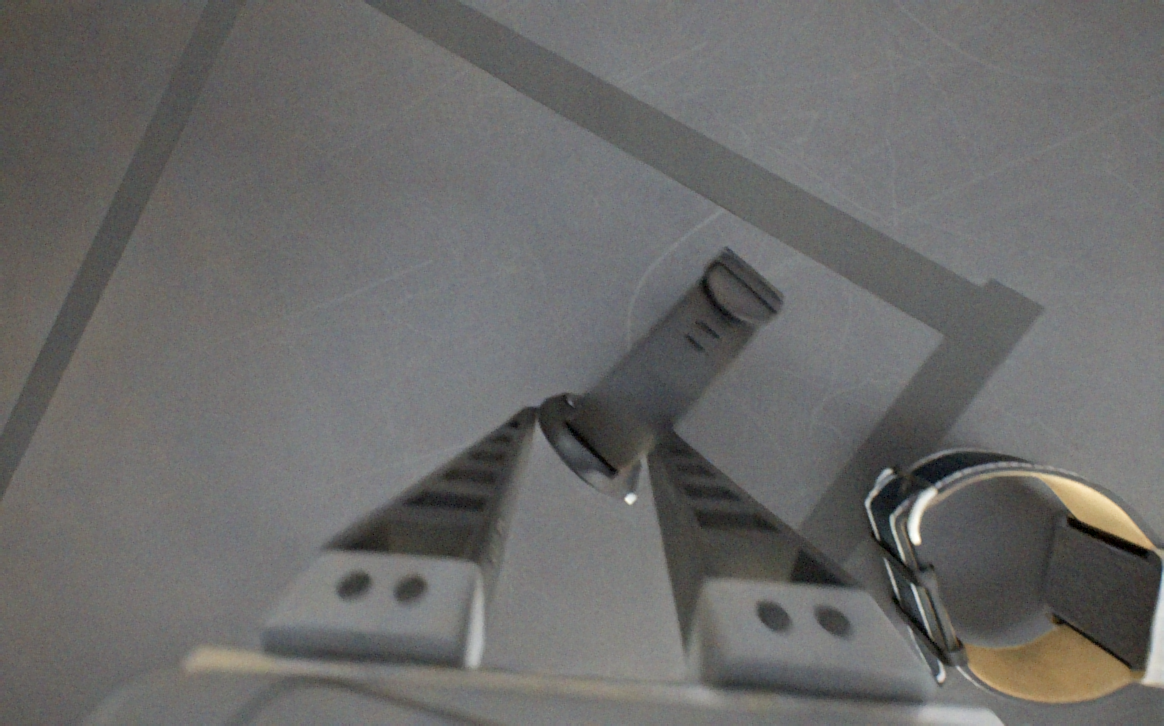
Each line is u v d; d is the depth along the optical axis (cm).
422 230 18.9
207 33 20.8
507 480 8.7
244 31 20.5
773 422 16.3
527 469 18.2
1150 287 14.1
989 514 15.1
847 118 15.7
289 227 20.2
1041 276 14.7
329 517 20.0
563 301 17.8
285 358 20.3
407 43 18.9
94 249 22.3
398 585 5.8
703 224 16.7
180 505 21.5
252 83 20.4
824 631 5.6
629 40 17.1
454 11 18.5
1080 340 14.5
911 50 15.3
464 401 18.6
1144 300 14.2
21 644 23.7
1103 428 14.4
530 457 18.1
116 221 22.0
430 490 8.3
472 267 18.5
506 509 8.5
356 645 5.4
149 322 21.7
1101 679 12.4
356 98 19.4
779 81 16.1
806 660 5.2
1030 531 14.8
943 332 15.2
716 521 8.2
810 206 16.0
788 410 16.2
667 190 16.9
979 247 15.0
